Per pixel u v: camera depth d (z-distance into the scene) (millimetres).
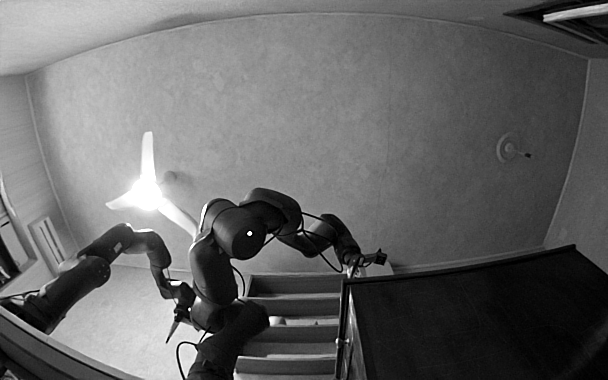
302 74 1933
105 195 2332
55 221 2291
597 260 1765
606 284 386
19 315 356
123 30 1483
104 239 763
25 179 1873
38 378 385
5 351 361
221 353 531
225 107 2024
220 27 1771
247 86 1963
